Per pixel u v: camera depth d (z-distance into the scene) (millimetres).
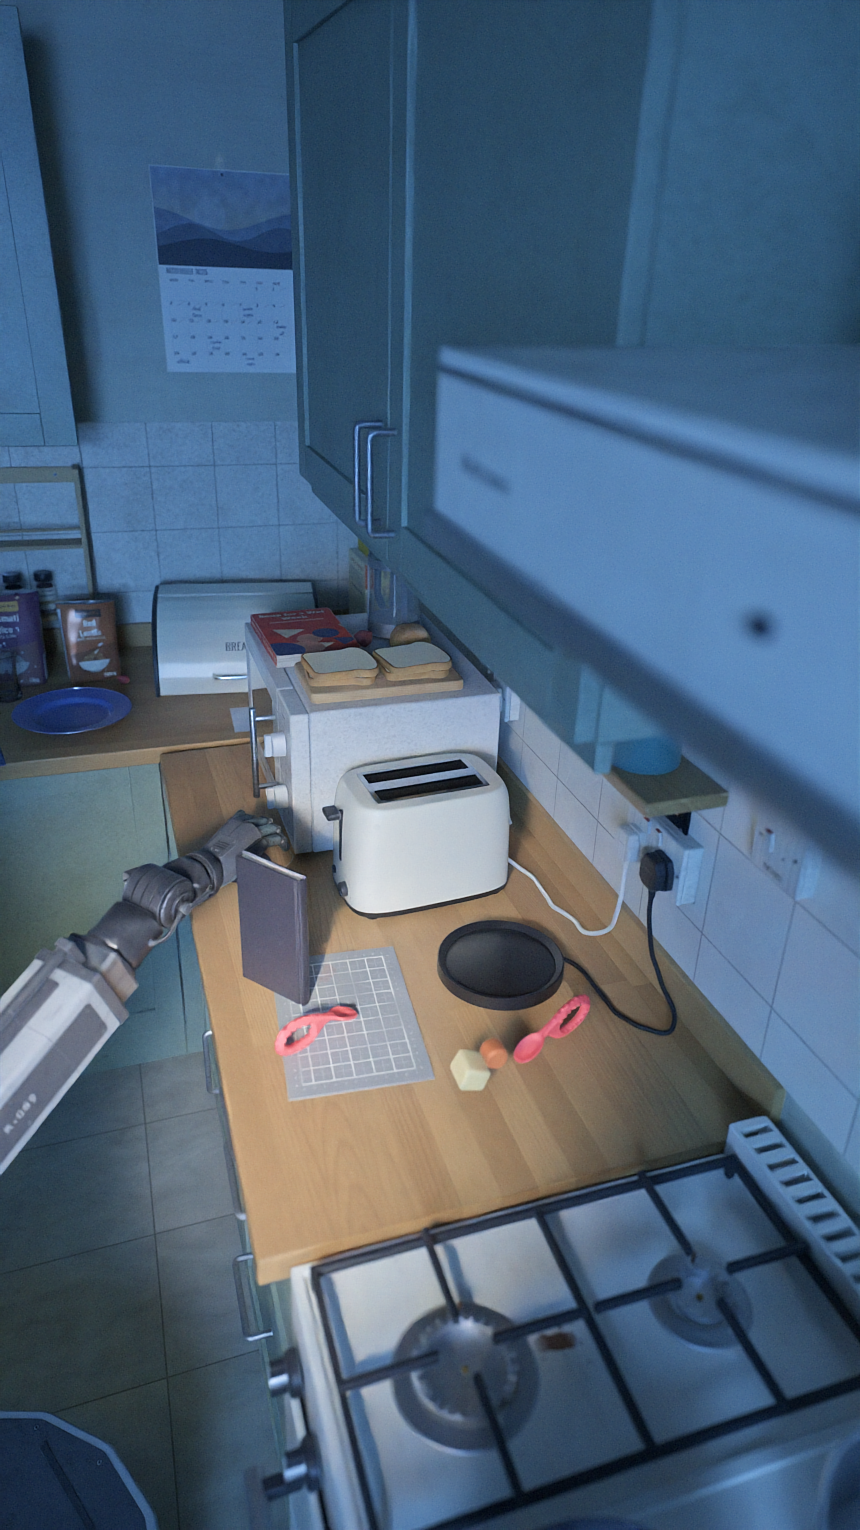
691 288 733
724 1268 1061
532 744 1783
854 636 340
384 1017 1354
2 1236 2092
